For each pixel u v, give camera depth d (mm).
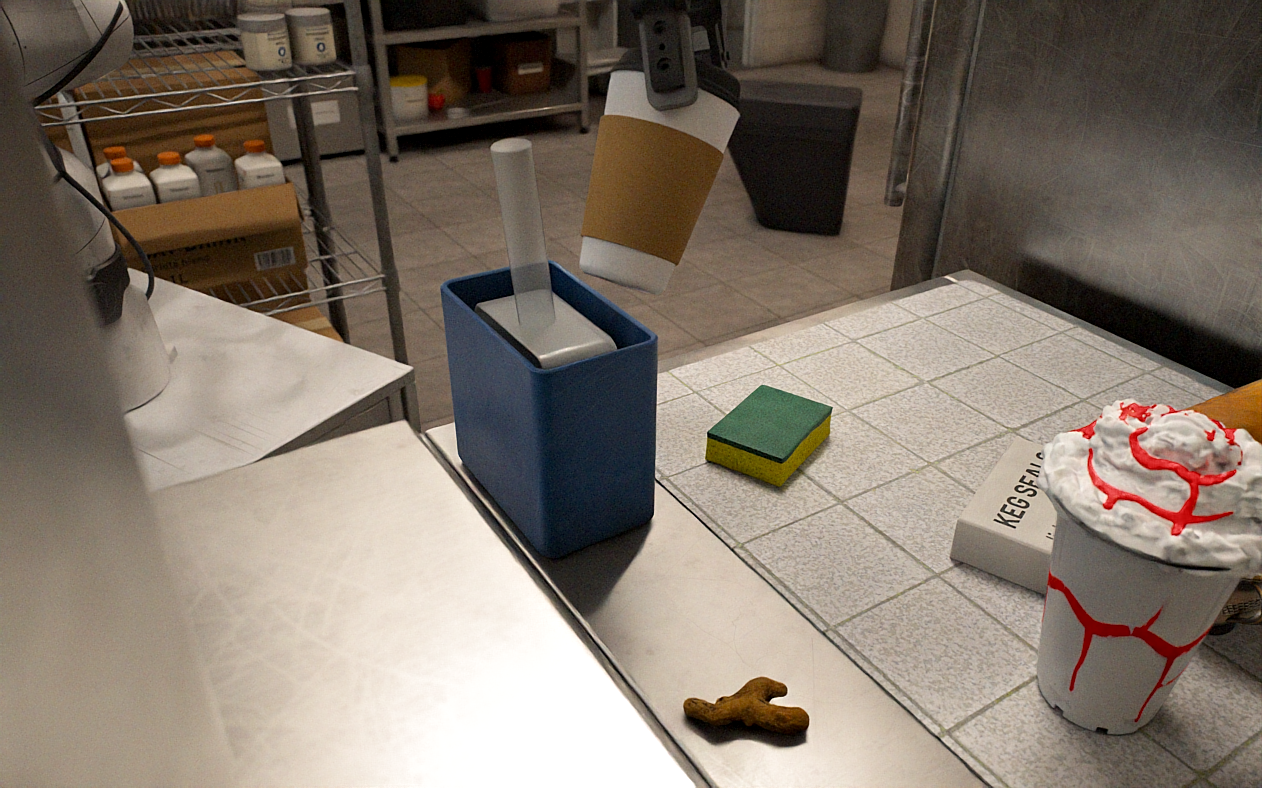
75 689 99
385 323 2859
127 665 113
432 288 3072
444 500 317
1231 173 777
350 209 3643
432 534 302
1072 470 440
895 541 599
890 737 475
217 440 907
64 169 838
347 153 4212
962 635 533
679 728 477
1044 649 485
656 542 596
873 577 571
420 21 3986
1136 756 466
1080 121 875
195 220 1754
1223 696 499
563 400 525
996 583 569
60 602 97
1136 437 422
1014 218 961
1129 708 461
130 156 2091
